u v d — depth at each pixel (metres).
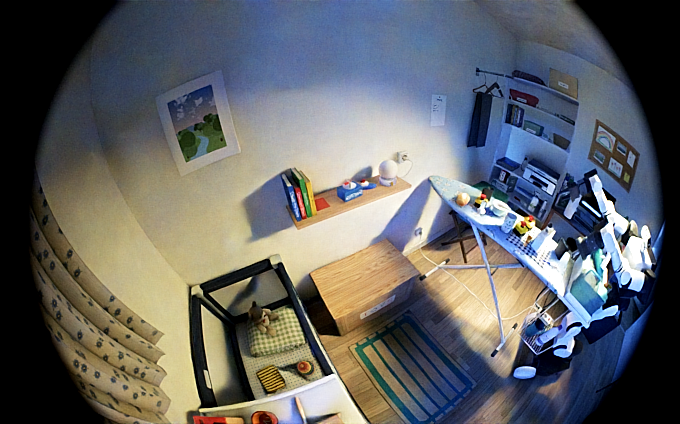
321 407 0.484
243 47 0.505
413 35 0.746
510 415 0.538
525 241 0.787
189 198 0.736
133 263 0.505
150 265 0.636
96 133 0.280
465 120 1.323
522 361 0.808
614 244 0.234
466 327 1.287
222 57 0.490
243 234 0.989
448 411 0.776
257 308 1.065
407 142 1.177
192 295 0.901
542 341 0.651
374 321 1.469
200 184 0.736
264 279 1.240
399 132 1.105
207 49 0.434
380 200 1.351
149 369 0.233
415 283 1.712
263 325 1.101
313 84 0.740
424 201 1.623
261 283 1.199
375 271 1.353
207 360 0.726
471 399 0.799
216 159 0.705
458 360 1.086
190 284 0.958
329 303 1.183
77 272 0.126
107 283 0.302
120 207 0.488
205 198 0.781
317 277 1.348
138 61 0.269
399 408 0.881
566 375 0.495
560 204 1.200
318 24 0.565
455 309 1.439
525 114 1.496
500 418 0.561
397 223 1.599
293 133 0.835
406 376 1.072
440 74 0.974
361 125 0.970
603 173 0.726
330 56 0.687
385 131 1.058
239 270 1.045
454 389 0.906
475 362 1.031
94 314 0.141
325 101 0.813
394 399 0.943
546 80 0.985
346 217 1.286
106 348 0.125
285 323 1.221
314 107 0.808
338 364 1.204
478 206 1.080
